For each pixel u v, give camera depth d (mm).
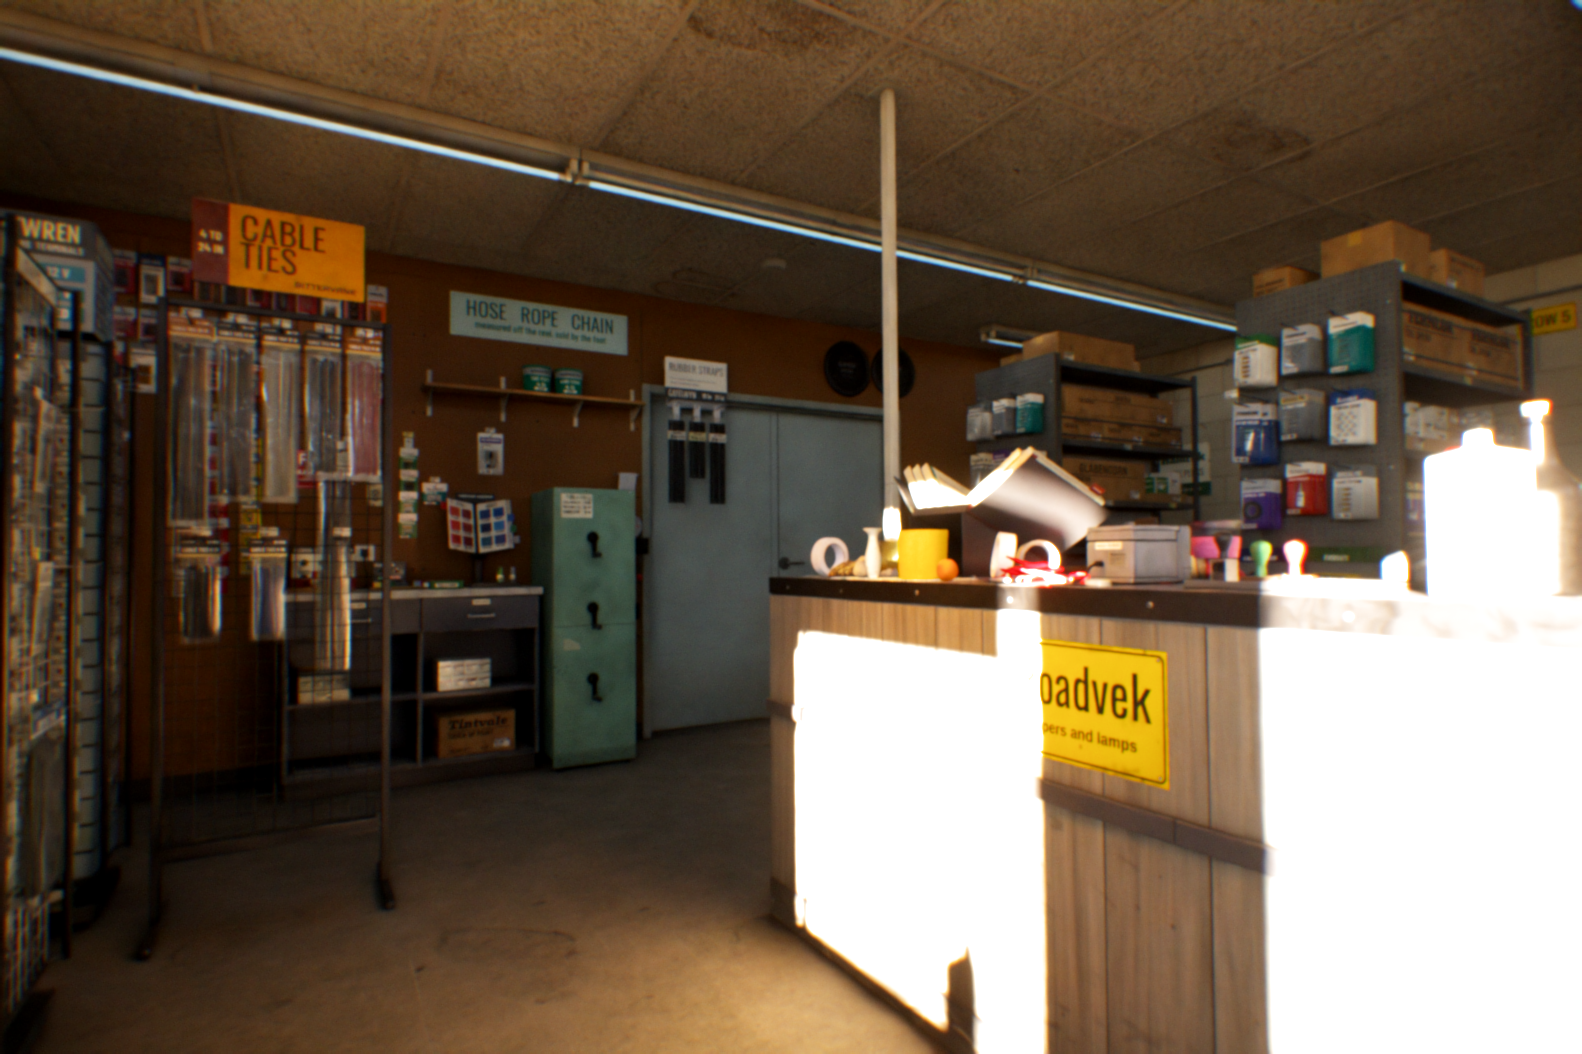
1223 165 3405
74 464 2002
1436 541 1069
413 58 2636
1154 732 1370
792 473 5640
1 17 2360
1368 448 3140
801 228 3824
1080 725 1501
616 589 4352
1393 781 1070
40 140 3116
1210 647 1287
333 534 2670
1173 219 3956
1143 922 1388
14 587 1668
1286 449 3404
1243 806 1241
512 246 4227
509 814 3489
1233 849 1237
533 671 4248
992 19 2468
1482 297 3485
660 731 5137
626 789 3852
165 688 3803
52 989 1942
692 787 3876
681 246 4252
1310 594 1178
